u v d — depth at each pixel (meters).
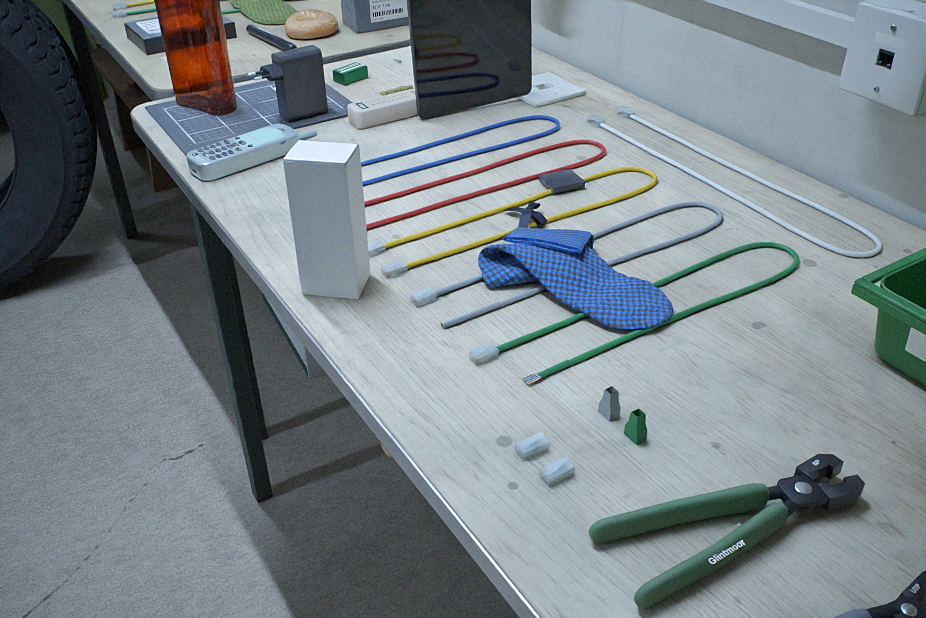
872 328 0.756
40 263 2.073
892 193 0.921
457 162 1.031
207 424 1.749
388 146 1.069
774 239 0.880
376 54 1.341
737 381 0.700
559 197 0.957
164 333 2.000
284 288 0.817
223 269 1.301
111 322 2.037
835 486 0.584
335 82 1.246
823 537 0.571
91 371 1.890
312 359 1.834
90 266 2.238
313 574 1.449
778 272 0.830
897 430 0.652
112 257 2.272
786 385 0.696
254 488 1.558
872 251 0.849
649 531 0.577
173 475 1.636
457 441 0.648
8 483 1.624
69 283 2.174
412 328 0.763
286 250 0.872
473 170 1.002
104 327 2.021
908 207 0.911
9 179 2.137
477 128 1.110
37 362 1.918
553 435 0.652
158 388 1.842
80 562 1.474
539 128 1.108
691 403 0.679
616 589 0.540
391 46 1.387
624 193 0.963
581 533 0.576
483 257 0.825
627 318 0.757
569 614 0.526
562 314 0.778
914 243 0.870
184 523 1.541
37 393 1.833
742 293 0.797
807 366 0.715
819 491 0.583
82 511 1.566
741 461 0.628
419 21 1.059
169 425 1.748
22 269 2.056
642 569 0.552
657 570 0.551
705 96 1.103
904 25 0.803
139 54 1.352
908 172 0.898
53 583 1.440
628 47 1.195
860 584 0.541
